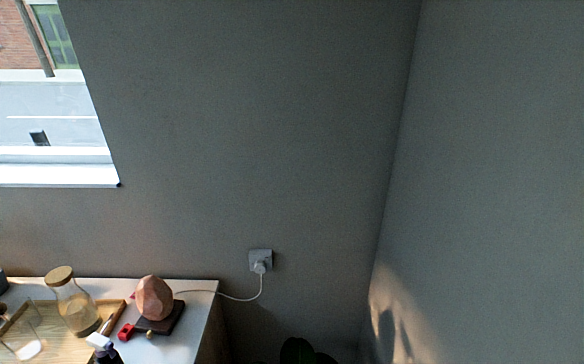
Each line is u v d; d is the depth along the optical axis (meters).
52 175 1.002
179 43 0.755
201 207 1.015
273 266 1.151
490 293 0.441
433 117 0.637
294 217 1.029
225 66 0.781
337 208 1.006
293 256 1.122
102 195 0.997
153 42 0.754
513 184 0.395
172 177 0.957
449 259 0.563
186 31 0.740
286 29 0.734
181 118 0.856
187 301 1.085
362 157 0.908
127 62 0.780
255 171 0.940
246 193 0.982
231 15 0.721
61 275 0.858
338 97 0.817
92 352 0.891
